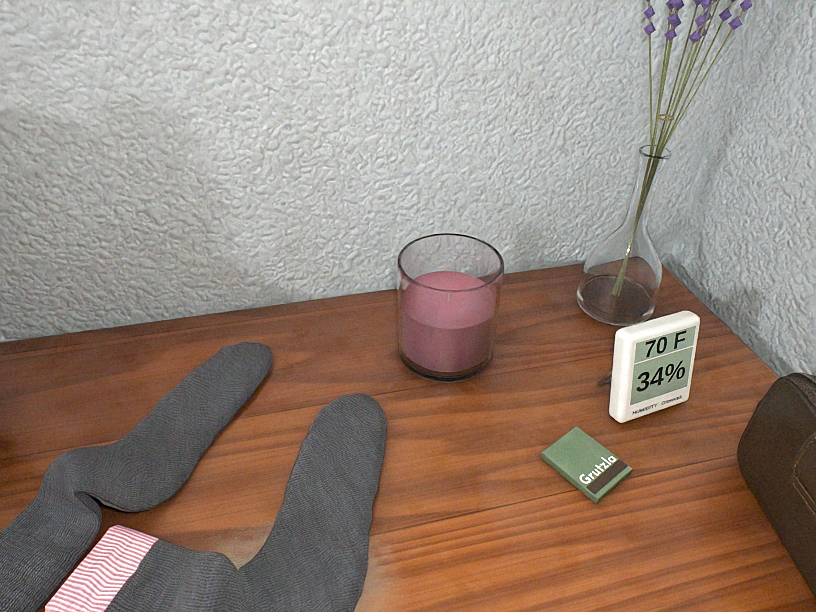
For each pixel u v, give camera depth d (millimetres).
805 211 480
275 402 452
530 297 563
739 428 439
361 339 511
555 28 473
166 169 463
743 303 559
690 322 420
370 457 403
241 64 432
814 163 466
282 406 449
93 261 493
